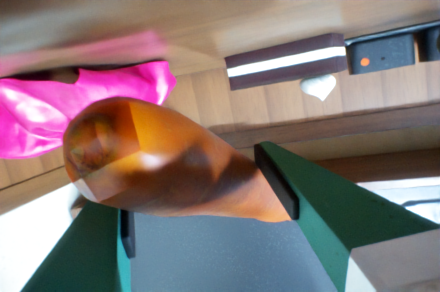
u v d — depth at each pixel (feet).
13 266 1.606
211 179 0.274
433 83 1.842
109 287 0.225
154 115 0.233
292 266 1.739
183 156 0.240
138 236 1.910
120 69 1.000
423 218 0.253
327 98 1.977
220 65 1.816
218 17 0.550
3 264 1.561
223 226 1.778
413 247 0.221
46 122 0.950
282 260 1.745
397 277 0.203
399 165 1.703
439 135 1.891
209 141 0.275
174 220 1.836
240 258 1.797
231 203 0.339
